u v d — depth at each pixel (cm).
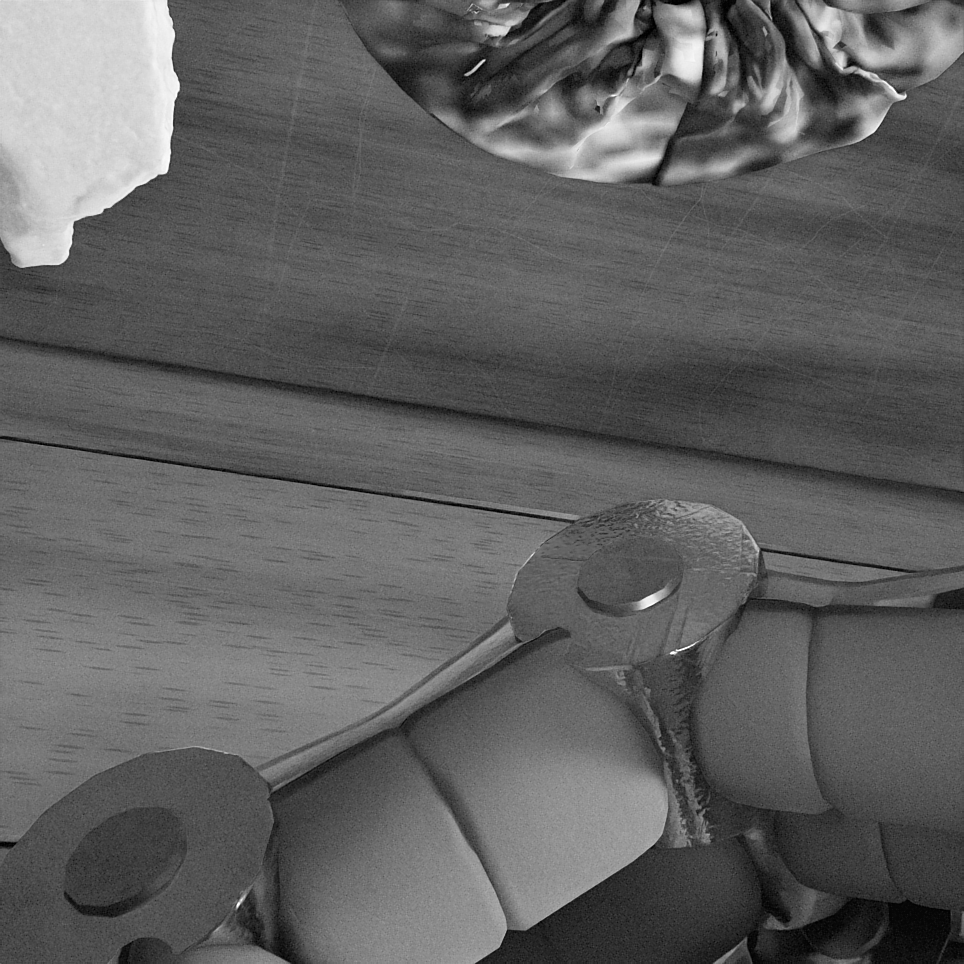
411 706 8.6
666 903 9.4
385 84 25.8
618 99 24.5
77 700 25.6
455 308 29.9
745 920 9.7
